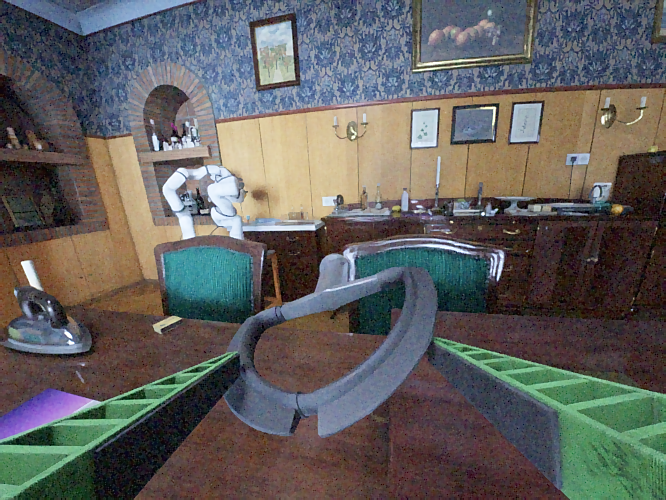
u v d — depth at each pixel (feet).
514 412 0.178
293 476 0.852
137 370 1.416
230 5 6.320
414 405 0.777
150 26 6.882
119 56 7.339
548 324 1.184
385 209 5.870
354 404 0.263
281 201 7.662
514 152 6.022
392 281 0.485
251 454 0.933
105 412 0.186
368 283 0.497
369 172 6.882
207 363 0.299
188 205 8.450
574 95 5.407
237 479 0.844
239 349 0.406
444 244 2.050
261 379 0.318
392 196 6.952
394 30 5.802
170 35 6.854
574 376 0.185
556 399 0.171
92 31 7.256
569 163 5.813
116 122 8.055
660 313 5.866
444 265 1.995
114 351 1.599
